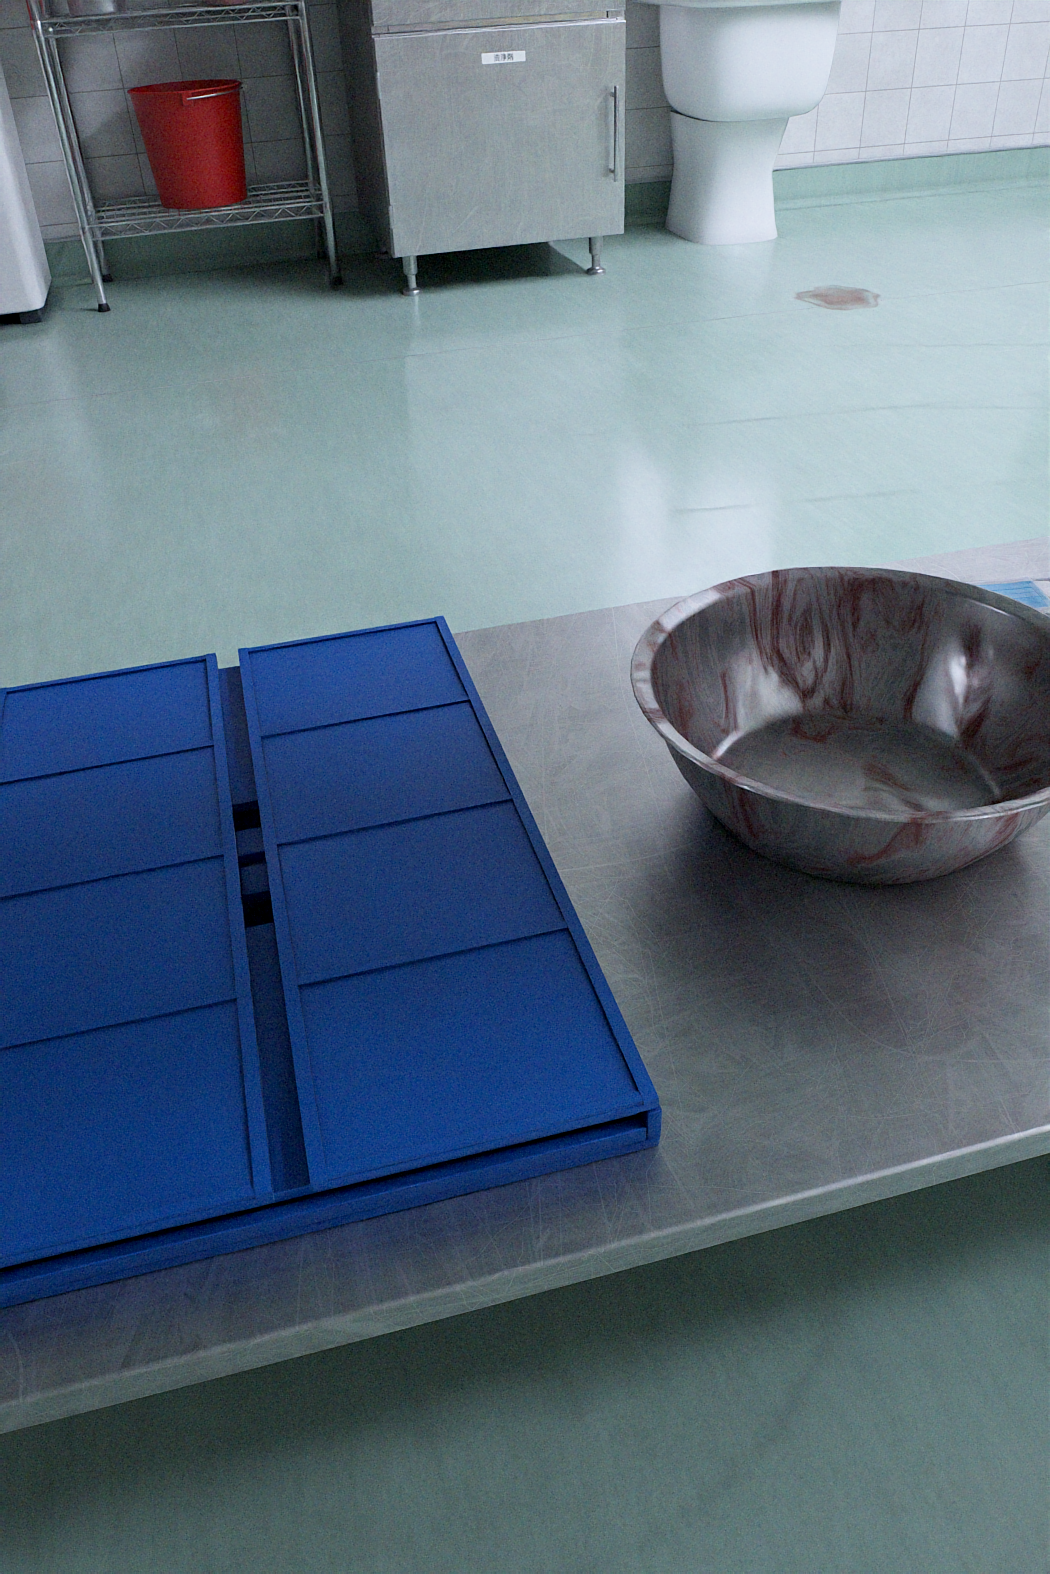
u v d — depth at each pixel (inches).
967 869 30.01
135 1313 21.28
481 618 60.01
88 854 29.82
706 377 89.42
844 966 27.47
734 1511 25.97
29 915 28.03
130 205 118.53
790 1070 25.09
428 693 35.31
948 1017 26.07
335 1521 26.18
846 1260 30.73
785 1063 25.25
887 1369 28.36
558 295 110.97
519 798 30.75
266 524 70.83
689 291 110.08
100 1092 23.61
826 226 130.32
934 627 34.75
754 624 35.38
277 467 78.33
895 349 93.11
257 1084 23.50
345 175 125.56
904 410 81.81
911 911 28.86
